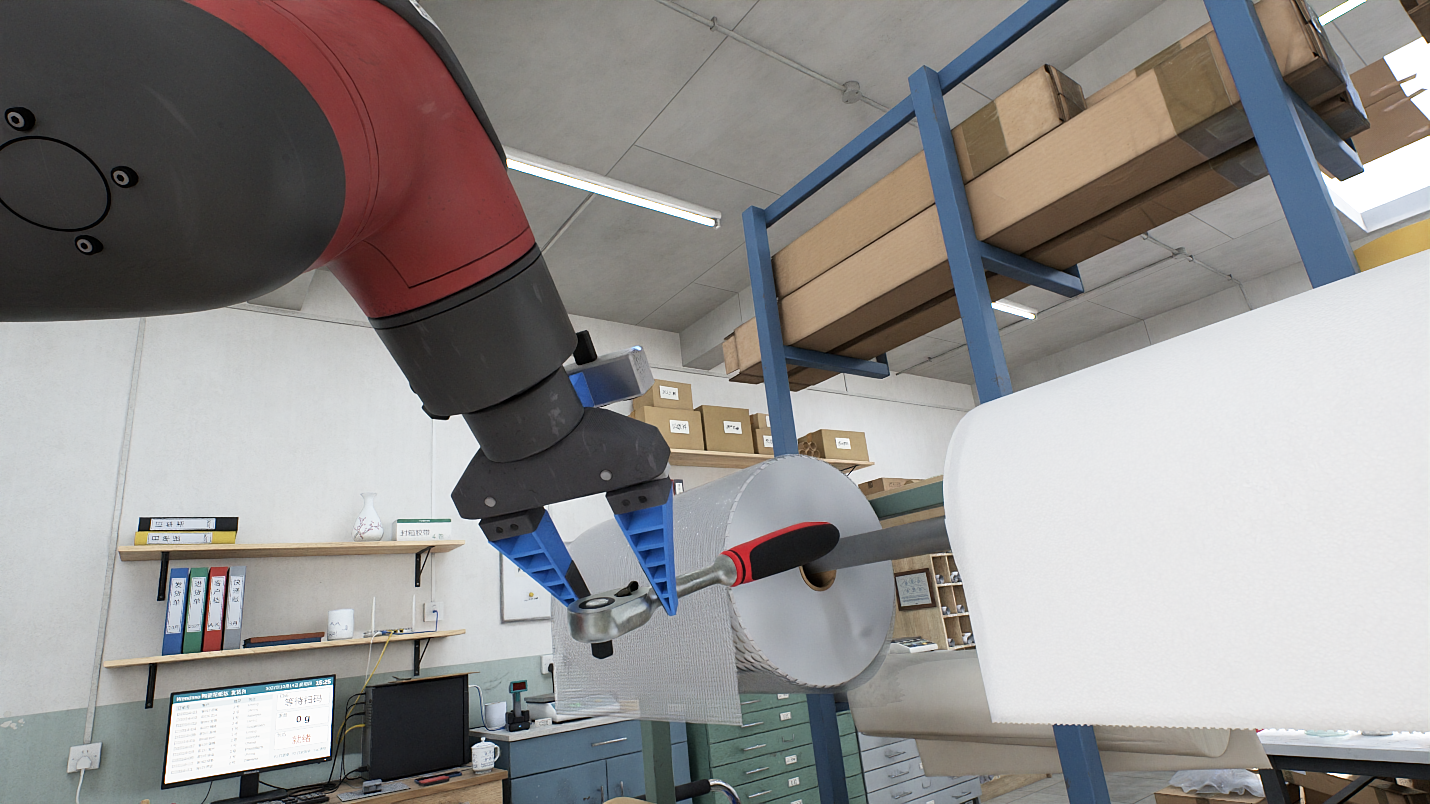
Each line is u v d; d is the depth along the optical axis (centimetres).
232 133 16.9
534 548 40.6
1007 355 607.2
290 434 333.5
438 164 27.4
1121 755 77.8
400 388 369.1
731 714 348.8
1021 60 273.4
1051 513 37.6
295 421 336.3
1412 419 26.9
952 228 78.5
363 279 29.4
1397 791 224.0
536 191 319.9
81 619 273.7
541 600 377.9
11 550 268.1
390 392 365.5
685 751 335.5
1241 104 61.3
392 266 28.7
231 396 324.2
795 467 65.5
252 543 312.5
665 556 39.7
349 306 366.3
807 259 102.6
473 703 345.0
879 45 258.6
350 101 20.9
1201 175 71.6
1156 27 254.6
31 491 276.1
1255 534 30.3
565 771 301.4
